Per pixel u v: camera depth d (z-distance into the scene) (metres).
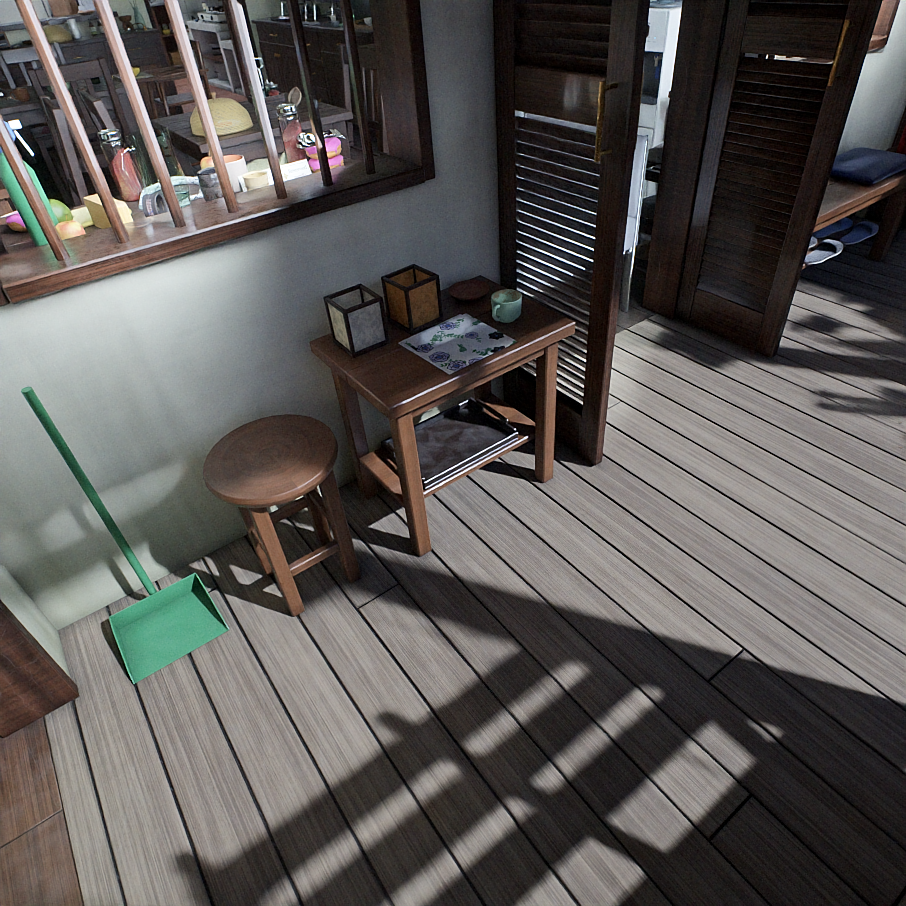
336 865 1.210
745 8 1.961
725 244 2.383
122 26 5.896
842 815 1.214
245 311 1.555
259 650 1.590
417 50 1.480
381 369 1.524
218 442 1.527
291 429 1.547
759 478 1.938
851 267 2.979
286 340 1.662
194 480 1.705
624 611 1.609
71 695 1.508
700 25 2.083
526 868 1.183
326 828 1.261
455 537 1.838
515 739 1.372
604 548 1.766
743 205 2.258
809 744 1.319
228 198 1.434
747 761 1.302
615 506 1.888
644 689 1.439
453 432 1.917
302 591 1.726
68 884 1.217
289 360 1.698
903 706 1.368
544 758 1.336
